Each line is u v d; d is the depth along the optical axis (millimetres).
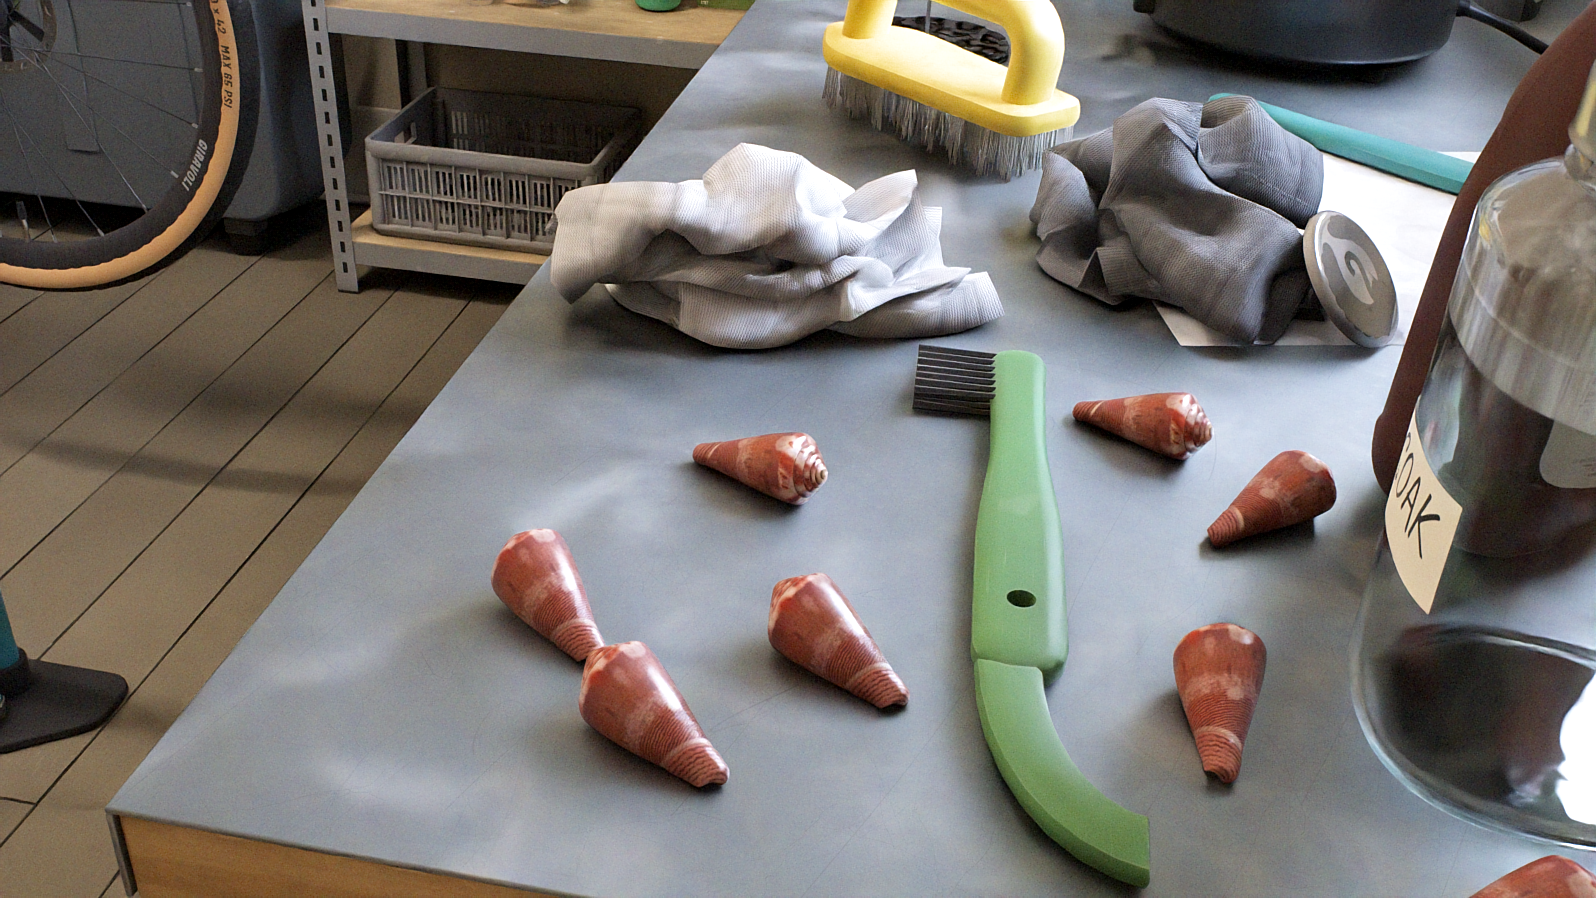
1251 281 579
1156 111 595
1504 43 955
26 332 2499
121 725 1719
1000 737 381
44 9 1802
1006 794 377
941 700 406
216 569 1972
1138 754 391
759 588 445
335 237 2610
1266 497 471
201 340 2498
